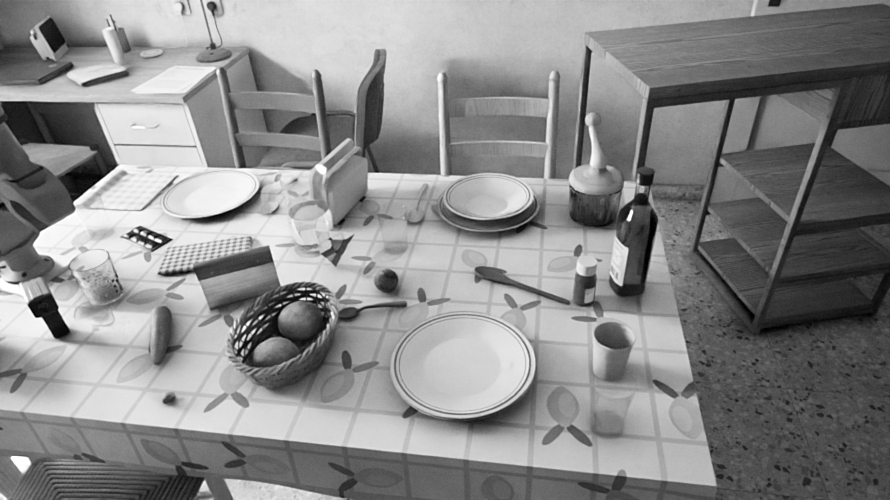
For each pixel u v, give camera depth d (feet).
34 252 4.508
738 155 7.436
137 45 9.518
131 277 4.504
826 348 6.862
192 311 4.150
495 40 8.588
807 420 6.090
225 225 5.027
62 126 10.690
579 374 3.510
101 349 3.888
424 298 4.136
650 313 3.898
